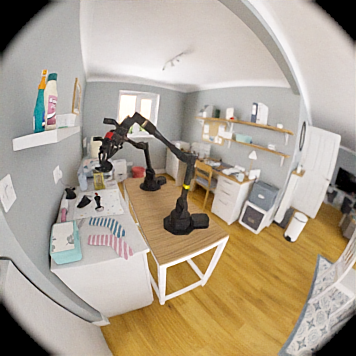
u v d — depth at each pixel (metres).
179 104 3.364
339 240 1.250
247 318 0.660
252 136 2.080
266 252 1.443
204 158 2.763
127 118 0.486
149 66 1.778
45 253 0.299
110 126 2.610
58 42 0.246
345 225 1.348
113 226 0.598
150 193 1.181
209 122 2.836
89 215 0.633
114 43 0.924
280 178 1.760
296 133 1.425
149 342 0.464
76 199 0.743
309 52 0.456
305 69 0.747
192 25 0.702
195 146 2.892
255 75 1.521
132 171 3.034
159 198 1.122
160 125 3.307
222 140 2.631
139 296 0.670
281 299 0.749
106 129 2.582
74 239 0.394
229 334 0.538
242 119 2.174
